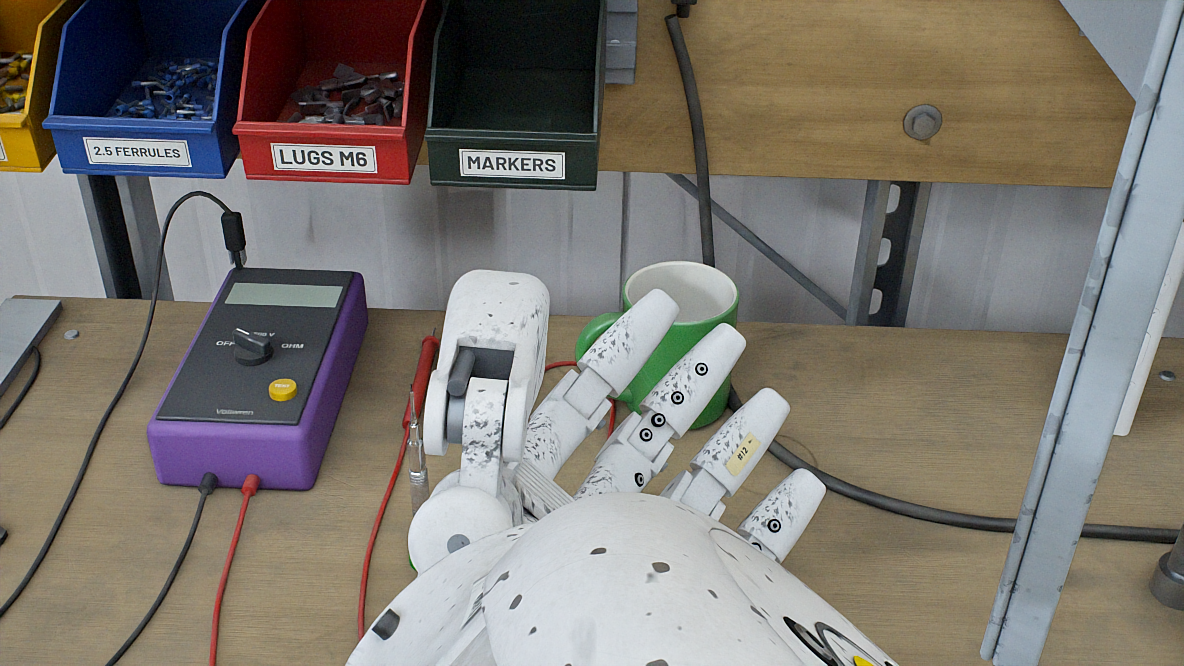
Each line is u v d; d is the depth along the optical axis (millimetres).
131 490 821
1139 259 283
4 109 792
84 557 771
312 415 813
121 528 792
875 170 935
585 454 858
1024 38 872
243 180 1258
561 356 953
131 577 757
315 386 833
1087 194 1226
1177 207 273
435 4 818
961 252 1270
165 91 820
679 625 86
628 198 1255
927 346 971
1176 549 739
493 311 231
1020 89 894
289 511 807
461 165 739
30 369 929
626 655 84
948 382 933
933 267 1281
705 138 926
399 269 1310
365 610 739
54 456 848
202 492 802
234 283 929
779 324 993
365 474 838
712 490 324
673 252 1284
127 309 996
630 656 84
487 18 849
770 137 923
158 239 1056
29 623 726
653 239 1276
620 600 89
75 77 761
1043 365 953
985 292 1296
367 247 1296
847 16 868
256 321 888
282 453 800
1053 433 317
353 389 915
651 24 878
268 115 784
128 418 883
